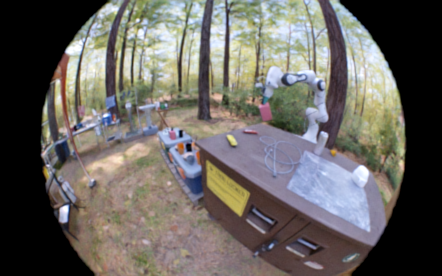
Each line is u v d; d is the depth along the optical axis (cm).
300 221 25.4
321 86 60.0
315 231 20.6
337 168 39.2
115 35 153.7
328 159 48.2
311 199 25.9
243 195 44.7
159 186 125.7
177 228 80.4
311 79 62.7
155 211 91.9
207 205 84.0
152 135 274.4
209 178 64.5
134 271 23.5
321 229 18.8
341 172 35.7
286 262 31.0
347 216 14.5
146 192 112.0
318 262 15.4
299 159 48.4
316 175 36.4
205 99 397.5
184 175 100.4
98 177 102.7
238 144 60.2
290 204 25.8
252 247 52.2
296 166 43.0
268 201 34.9
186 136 163.2
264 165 43.7
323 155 52.6
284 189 31.5
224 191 55.7
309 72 60.2
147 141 239.4
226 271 47.0
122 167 142.3
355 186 24.2
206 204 84.1
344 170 36.8
